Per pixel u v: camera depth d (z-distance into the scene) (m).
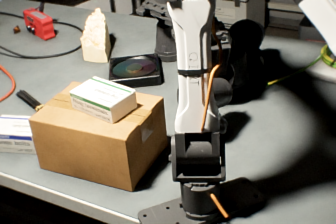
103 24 1.386
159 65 1.328
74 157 0.944
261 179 0.931
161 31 1.312
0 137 1.044
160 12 1.224
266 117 1.094
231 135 1.050
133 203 0.905
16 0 1.823
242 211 0.862
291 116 1.090
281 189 0.905
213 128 0.789
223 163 0.812
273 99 1.151
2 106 1.218
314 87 1.179
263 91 1.182
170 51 1.327
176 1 0.722
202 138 0.804
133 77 1.232
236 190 0.896
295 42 1.377
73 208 0.943
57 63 1.384
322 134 1.029
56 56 1.419
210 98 0.775
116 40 1.477
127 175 0.911
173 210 0.867
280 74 1.241
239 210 0.859
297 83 1.200
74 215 2.051
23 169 1.010
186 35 0.739
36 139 0.968
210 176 0.817
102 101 0.911
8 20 1.670
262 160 0.976
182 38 0.743
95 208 0.910
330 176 0.923
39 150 0.980
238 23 1.194
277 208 0.867
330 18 1.006
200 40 0.741
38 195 0.979
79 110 0.957
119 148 0.886
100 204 0.909
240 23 1.194
